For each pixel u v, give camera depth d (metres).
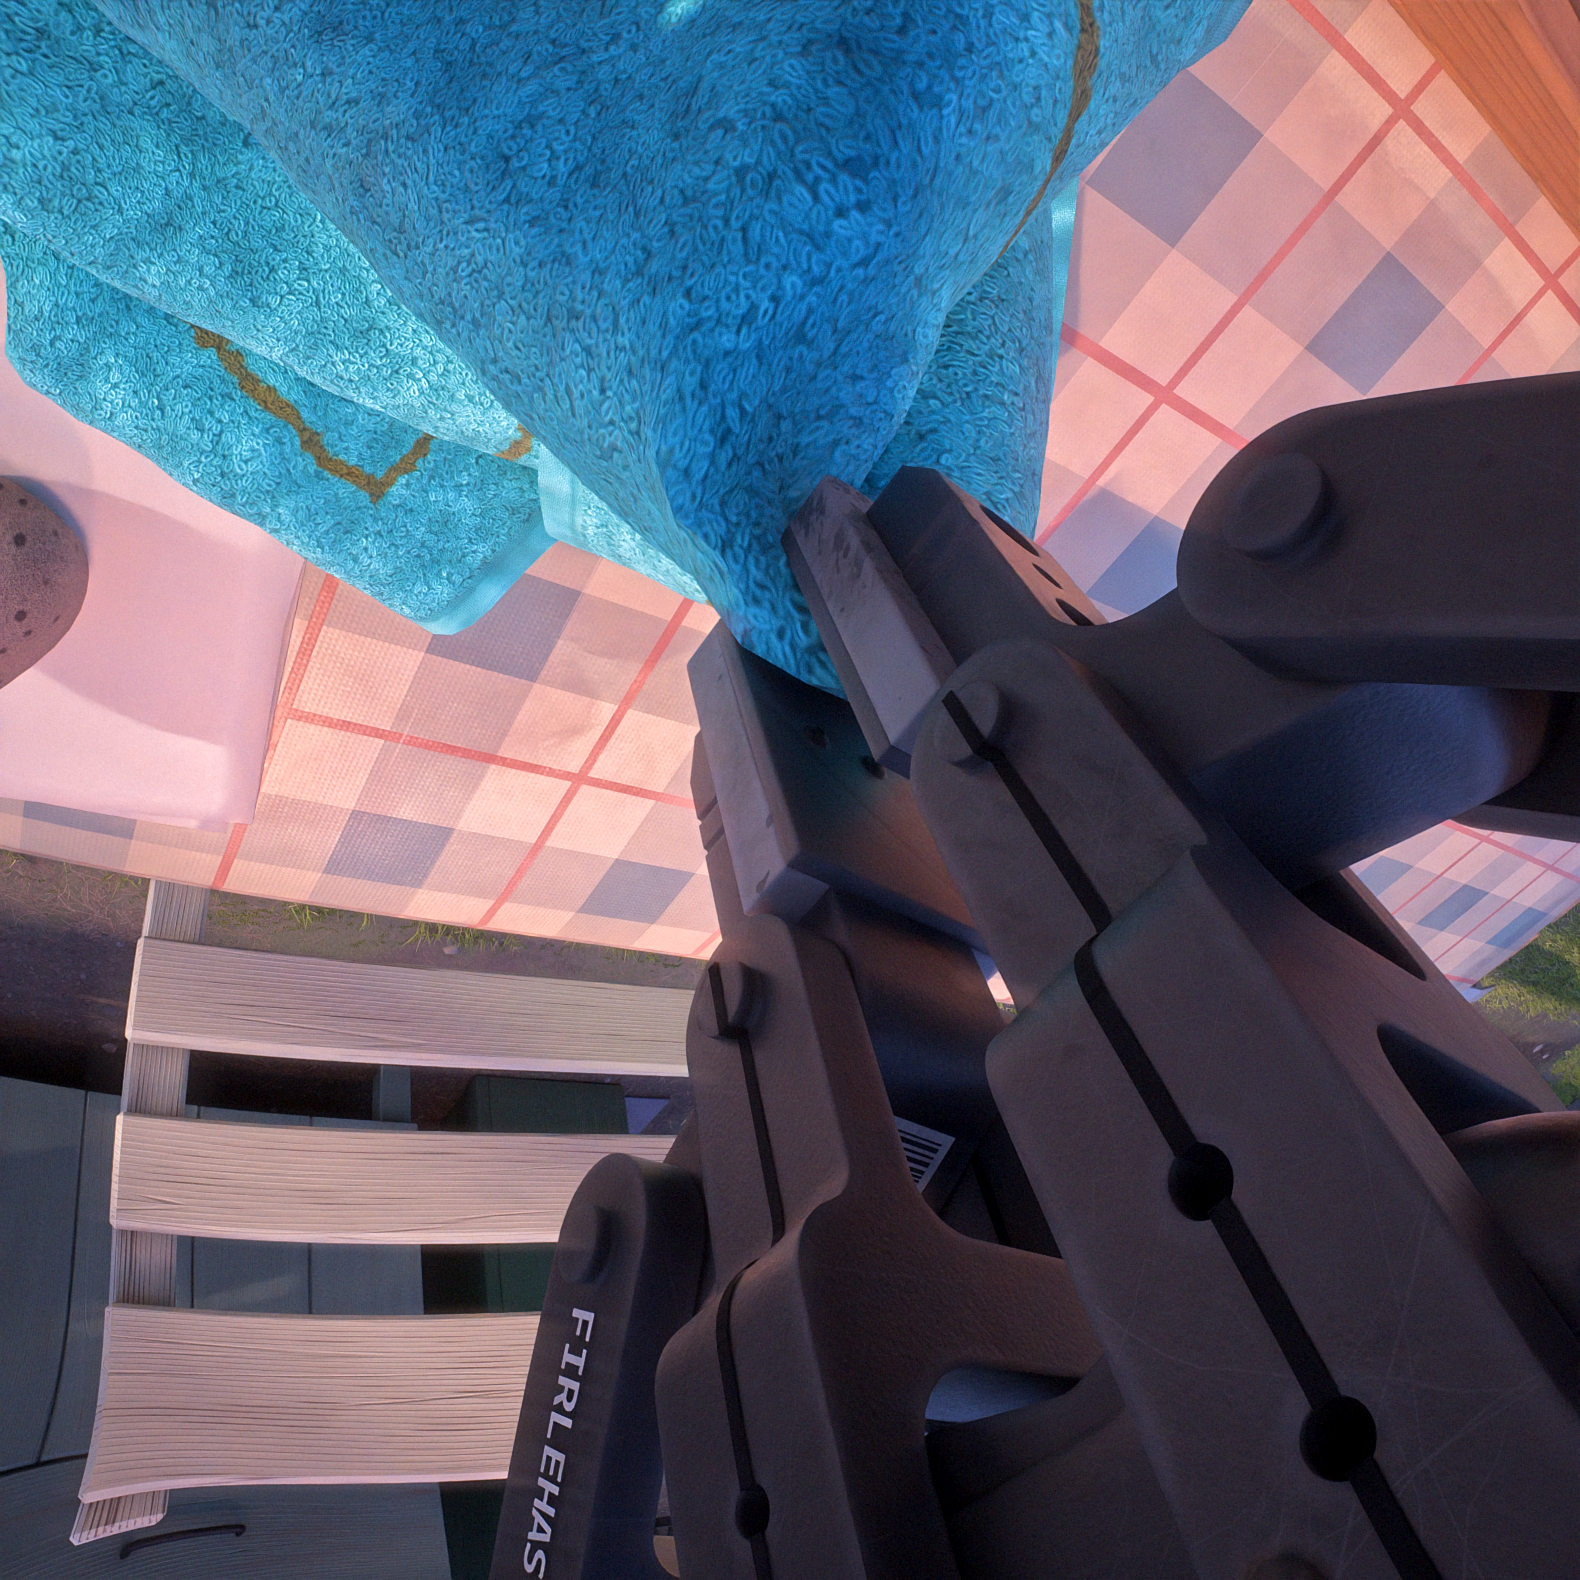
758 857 0.078
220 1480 0.466
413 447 0.249
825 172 0.091
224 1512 1.242
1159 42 0.115
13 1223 1.317
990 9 0.095
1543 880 0.621
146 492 0.240
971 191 0.102
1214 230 0.274
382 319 0.210
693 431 0.092
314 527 0.240
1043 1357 0.055
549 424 0.113
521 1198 0.626
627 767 0.365
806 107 0.091
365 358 0.213
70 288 0.187
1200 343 0.299
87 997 1.533
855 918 0.075
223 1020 0.590
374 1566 1.296
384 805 0.350
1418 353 0.318
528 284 0.106
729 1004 0.069
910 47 0.092
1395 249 0.289
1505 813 0.057
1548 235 0.293
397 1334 0.552
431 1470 0.521
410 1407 0.534
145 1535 1.188
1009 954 0.053
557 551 0.299
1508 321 0.315
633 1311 0.067
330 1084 1.849
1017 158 0.104
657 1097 2.163
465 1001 0.672
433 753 0.339
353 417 0.234
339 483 0.239
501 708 0.333
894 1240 0.054
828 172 0.091
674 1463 0.050
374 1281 1.572
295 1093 1.844
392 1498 1.373
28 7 0.158
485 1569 1.521
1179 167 0.259
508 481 0.271
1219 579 0.052
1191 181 0.263
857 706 0.075
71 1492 1.179
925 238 0.100
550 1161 0.647
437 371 0.218
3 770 0.285
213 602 0.265
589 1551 0.061
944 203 0.100
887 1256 0.053
